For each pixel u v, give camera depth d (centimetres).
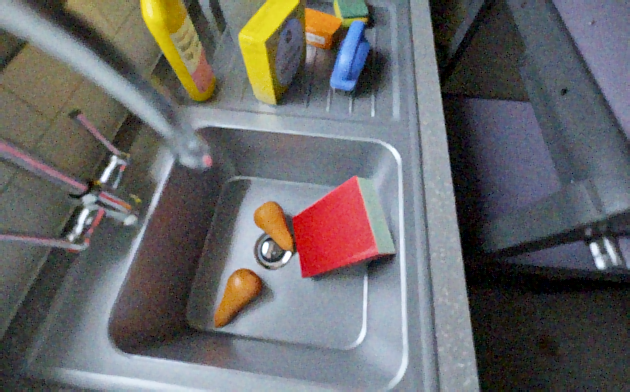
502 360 107.1
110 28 41.6
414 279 34.4
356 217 39.8
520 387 103.1
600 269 58.7
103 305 32.7
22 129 31.3
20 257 32.6
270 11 39.6
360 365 37.9
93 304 32.8
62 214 37.3
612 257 30.8
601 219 27.6
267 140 48.0
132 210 37.0
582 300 117.4
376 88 50.6
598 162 28.6
